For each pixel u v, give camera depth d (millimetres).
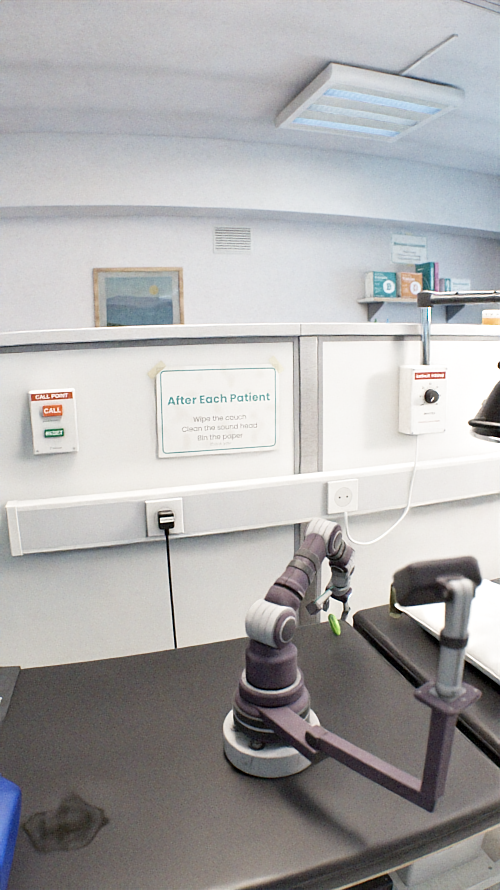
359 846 698
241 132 2702
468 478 1523
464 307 3701
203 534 1312
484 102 2210
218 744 936
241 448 1351
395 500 1458
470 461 1517
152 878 649
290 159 2922
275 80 2087
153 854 691
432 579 599
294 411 1380
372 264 3440
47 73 1901
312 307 3366
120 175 2676
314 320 3384
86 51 1762
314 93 2061
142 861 678
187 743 939
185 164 2762
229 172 2837
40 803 777
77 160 2599
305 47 1803
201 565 1376
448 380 1508
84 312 2974
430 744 613
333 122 2391
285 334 1327
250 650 876
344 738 939
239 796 809
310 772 857
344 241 3358
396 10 1528
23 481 1214
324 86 1995
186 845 709
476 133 2610
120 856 685
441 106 2140
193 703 1057
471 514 1612
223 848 704
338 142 2859
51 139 2542
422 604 632
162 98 2235
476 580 603
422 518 1557
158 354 1260
